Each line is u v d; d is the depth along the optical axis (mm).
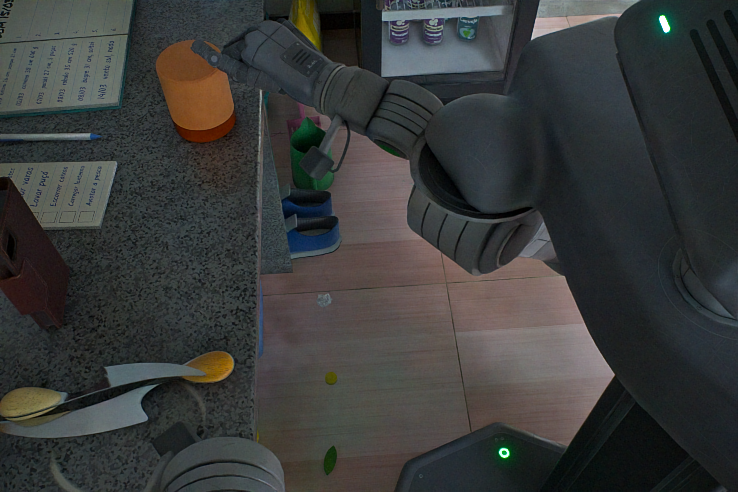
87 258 794
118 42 1011
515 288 1826
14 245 681
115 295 765
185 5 1077
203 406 687
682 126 309
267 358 1710
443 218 612
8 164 874
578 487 1008
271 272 1850
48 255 727
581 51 568
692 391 418
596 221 474
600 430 882
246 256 794
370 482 1530
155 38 1030
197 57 846
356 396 1650
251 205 839
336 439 1588
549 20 2498
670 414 441
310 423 1611
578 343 1729
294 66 744
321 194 1929
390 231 1940
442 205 578
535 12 1869
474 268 624
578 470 984
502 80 2061
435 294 1817
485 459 1308
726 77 305
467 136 547
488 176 543
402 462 1556
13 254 652
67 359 719
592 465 938
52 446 664
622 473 863
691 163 297
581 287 498
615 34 371
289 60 745
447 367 1693
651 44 342
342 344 1732
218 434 670
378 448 1575
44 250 717
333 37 2450
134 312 752
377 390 1658
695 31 327
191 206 839
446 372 1685
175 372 690
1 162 884
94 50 1000
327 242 1855
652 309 429
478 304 1798
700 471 703
